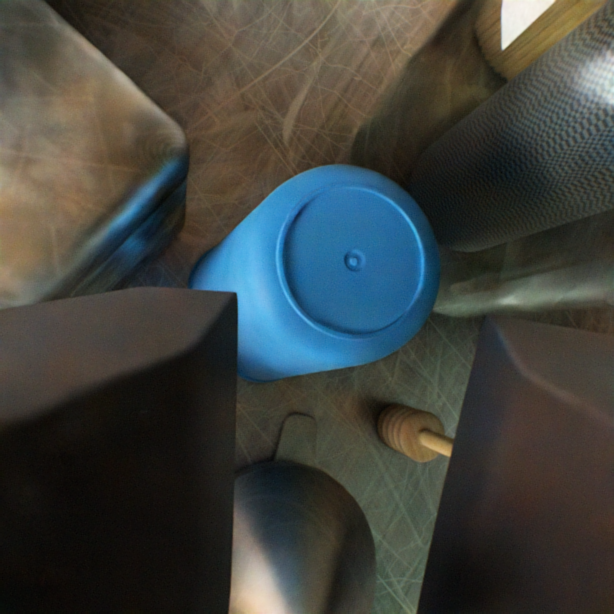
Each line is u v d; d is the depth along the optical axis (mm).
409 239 112
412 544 210
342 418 206
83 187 111
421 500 213
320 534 169
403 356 217
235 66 206
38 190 108
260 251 102
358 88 223
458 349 226
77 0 191
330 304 105
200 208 197
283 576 154
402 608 207
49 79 111
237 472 189
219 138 202
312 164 213
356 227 108
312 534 168
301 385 202
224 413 54
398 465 212
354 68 223
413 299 110
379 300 108
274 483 180
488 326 55
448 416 221
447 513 61
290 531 166
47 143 109
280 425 198
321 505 179
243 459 193
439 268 115
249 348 139
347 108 220
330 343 104
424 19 236
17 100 109
